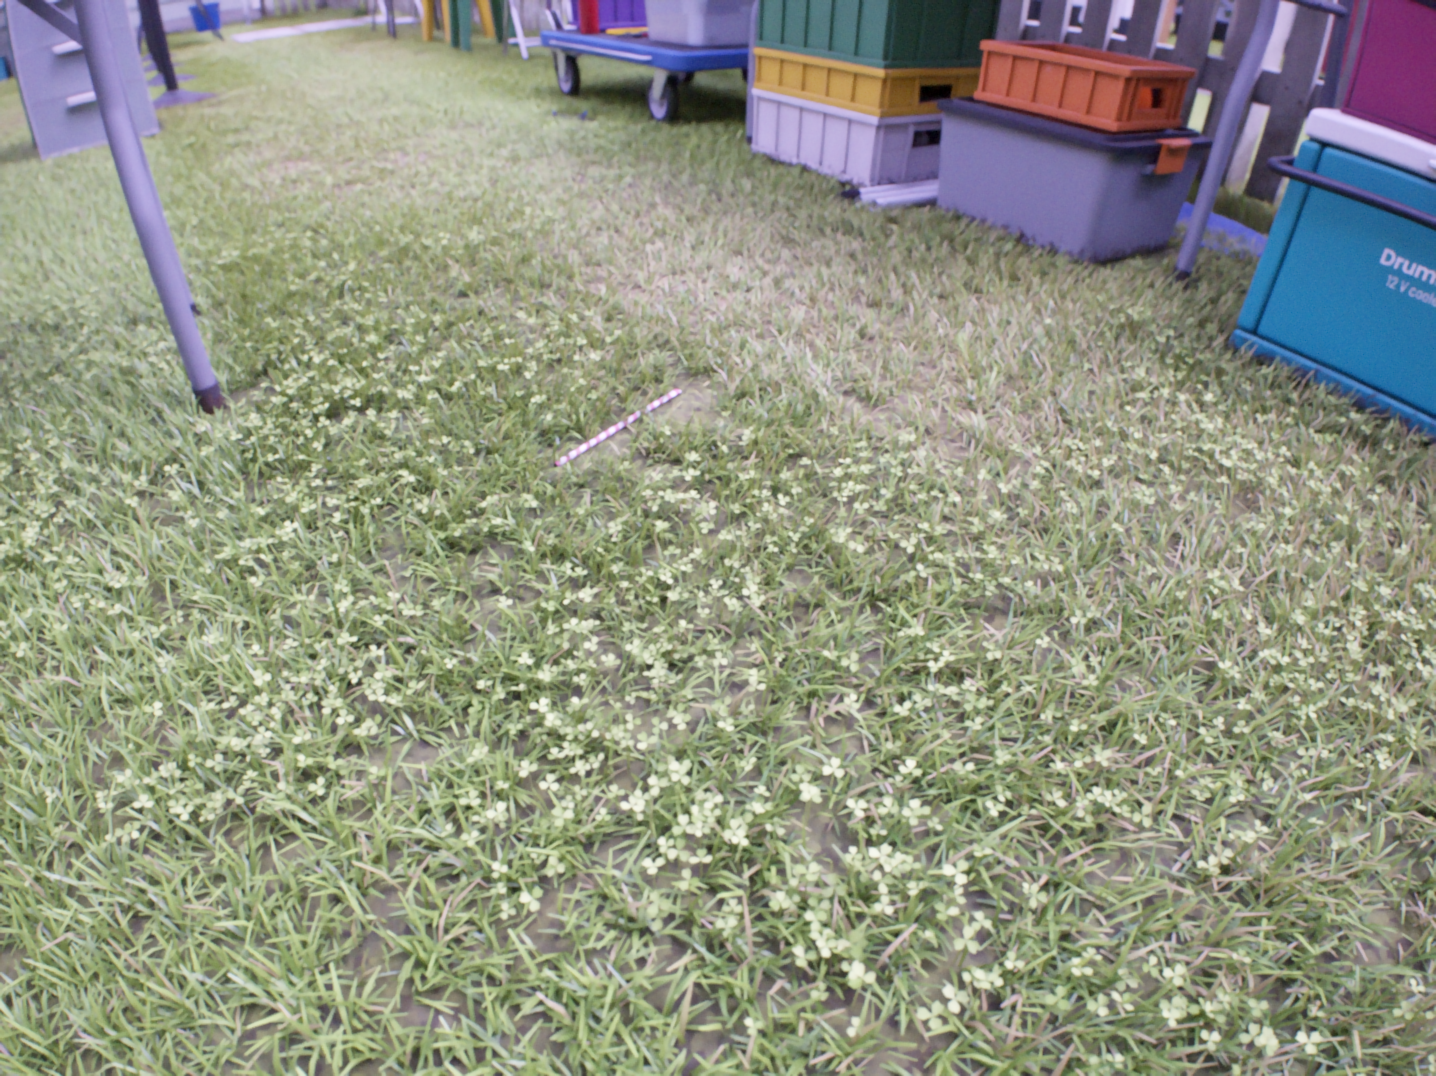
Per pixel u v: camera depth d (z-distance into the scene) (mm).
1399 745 479
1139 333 953
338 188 1504
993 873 427
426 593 591
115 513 691
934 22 1360
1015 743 507
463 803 435
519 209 1390
